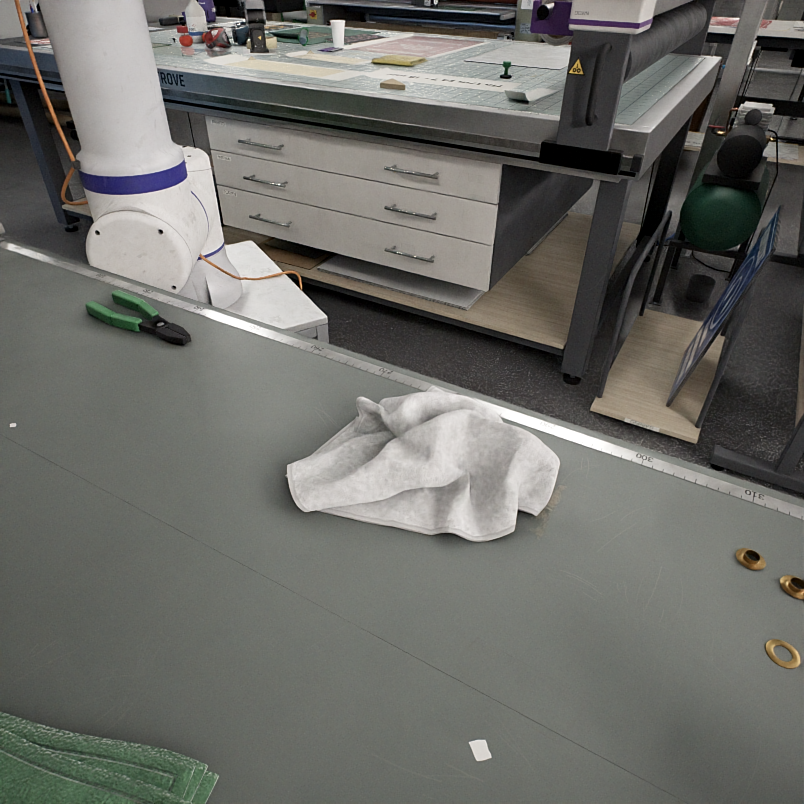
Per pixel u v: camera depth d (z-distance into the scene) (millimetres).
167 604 461
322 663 425
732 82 2636
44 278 898
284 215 2403
